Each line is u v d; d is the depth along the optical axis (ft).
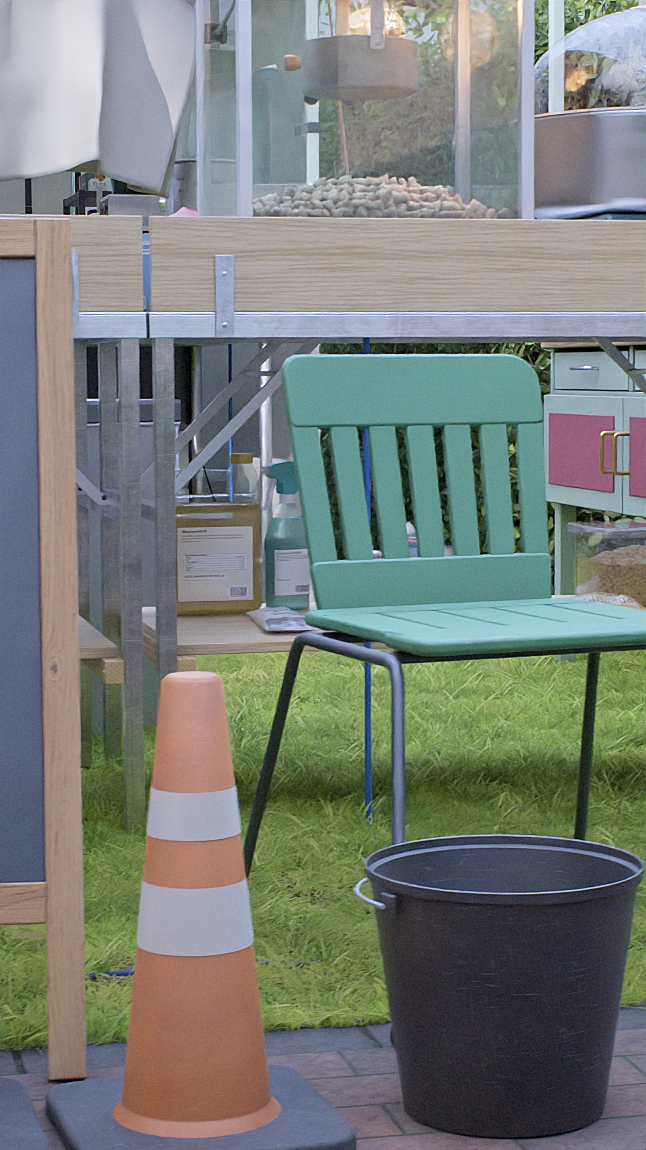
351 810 12.827
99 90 20.712
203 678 7.427
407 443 10.163
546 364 23.262
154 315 11.984
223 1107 7.398
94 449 15.287
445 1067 7.542
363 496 10.030
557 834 12.176
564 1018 7.473
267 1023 8.790
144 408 15.558
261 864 11.482
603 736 15.297
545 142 13.190
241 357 26.632
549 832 12.286
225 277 12.041
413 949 7.527
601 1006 7.569
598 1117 7.711
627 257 12.534
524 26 12.638
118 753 14.392
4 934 10.192
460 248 12.321
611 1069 8.280
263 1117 7.486
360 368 10.111
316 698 17.423
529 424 10.397
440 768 14.034
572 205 13.159
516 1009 7.426
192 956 7.386
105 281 11.913
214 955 7.400
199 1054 7.381
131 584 12.108
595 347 19.070
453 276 12.325
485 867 8.229
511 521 10.287
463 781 13.598
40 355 8.504
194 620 13.518
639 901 10.585
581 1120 7.614
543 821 12.419
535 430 10.404
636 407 17.295
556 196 13.225
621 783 13.604
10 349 8.512
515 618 9.457
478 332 12.381
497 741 15.072
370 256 12.215
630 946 10.035
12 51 20.962
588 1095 7.614
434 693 17.289
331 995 9.099
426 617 9.516
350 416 10.058
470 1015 7.456
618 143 12.884
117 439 15.419
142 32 21.117
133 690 12.157
